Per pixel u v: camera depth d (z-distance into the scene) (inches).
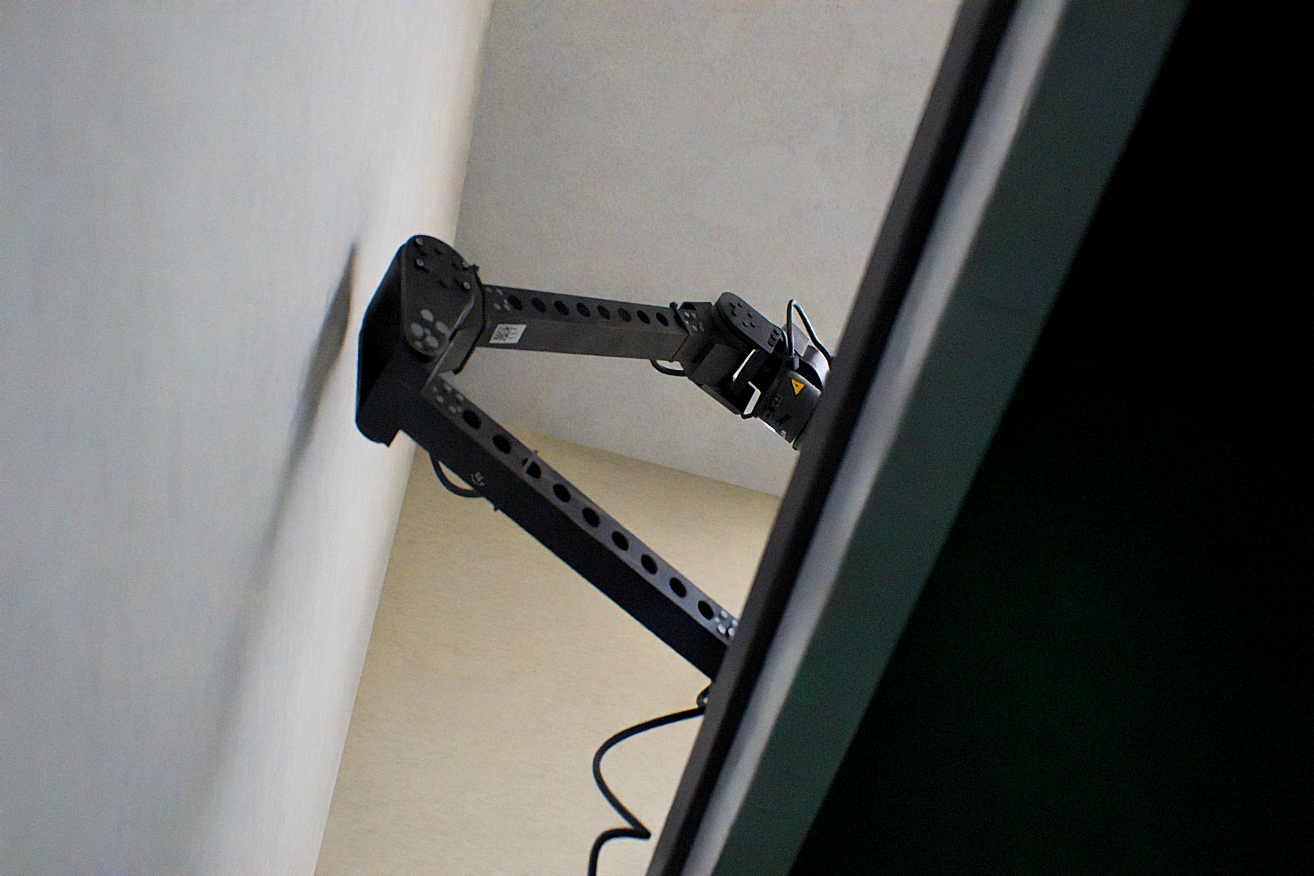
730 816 23.79
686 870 26.62
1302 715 24.65
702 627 34.08
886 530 19.60
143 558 16.94
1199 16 16.74
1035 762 25.26
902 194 18.98
